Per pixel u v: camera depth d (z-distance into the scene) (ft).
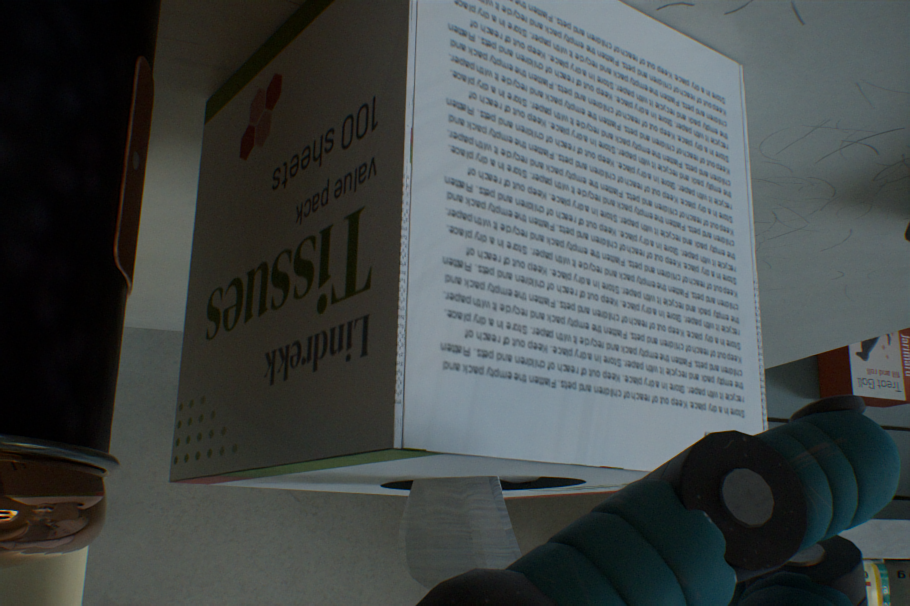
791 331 1.883
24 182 0.493
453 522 0.771
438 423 0.562
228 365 0.770
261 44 0.838
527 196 0.648
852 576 0.385
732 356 0.759
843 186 1.141
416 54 0.610
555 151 0.675
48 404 0.497
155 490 3.212
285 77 0.774
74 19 0.537
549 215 0.658
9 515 0.464
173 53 0.855
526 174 0.652
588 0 0.734
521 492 0.915
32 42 0.507
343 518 3.408
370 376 0.574
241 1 0.772
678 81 0.788
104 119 0.559
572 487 0.835
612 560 0.316
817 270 1.478
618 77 0.738
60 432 0.506
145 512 3.184
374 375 0.570
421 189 0.590
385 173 0.602
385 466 0.651
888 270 1.473
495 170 0.634
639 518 0.329
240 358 0.751
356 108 0.653
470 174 0.619
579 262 0.668
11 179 0.486
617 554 0.318
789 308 1.708
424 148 0.598
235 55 0.857
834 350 4.075
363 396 0.577
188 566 3.190
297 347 0.667
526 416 0.607
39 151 0.504
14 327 0.479
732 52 0.840
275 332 0.703
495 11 0.665
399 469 0.673
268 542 3.298
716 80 0.825
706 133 0.799
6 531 0.465
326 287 0.645
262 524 3.306
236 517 3.282
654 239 0.726
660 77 0.774
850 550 0.402
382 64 0.632
